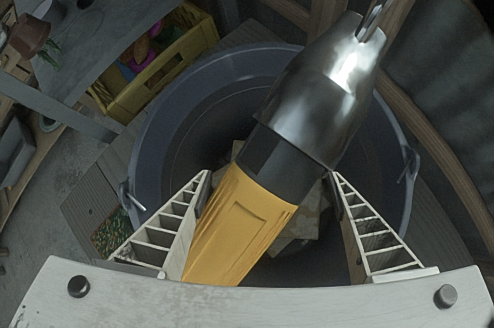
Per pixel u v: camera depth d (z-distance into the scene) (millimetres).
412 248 429
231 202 122
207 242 127
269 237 129
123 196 270
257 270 394
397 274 69
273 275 372
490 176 318
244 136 494
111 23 418
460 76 272
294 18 520
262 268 408
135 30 414
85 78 413
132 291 51
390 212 257
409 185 239
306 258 408
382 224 96
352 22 107
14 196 1360
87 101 1281
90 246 531
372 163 302
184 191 127
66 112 431
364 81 107
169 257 89
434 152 434
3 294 1492
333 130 106
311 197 415
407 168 237
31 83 1401
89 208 543
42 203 1498
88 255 529
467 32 201
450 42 249
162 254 94
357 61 107
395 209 250
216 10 897
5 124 1408
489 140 279
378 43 107
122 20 414
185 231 106
